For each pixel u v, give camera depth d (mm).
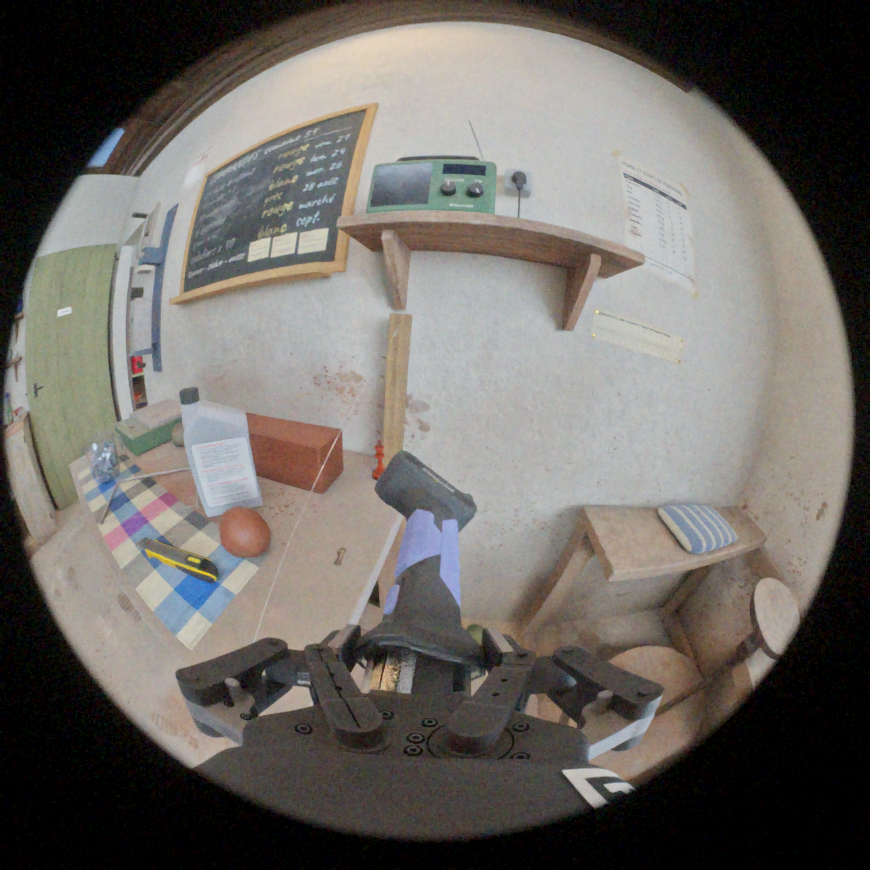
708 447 567
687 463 602
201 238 648
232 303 722
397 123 453
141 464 465
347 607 303
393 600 118
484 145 453
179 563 252
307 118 451
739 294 378
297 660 65
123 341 1148
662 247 440
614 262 391
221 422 380
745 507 503
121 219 635
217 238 641
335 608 297
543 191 477
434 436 732
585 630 830
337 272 640
